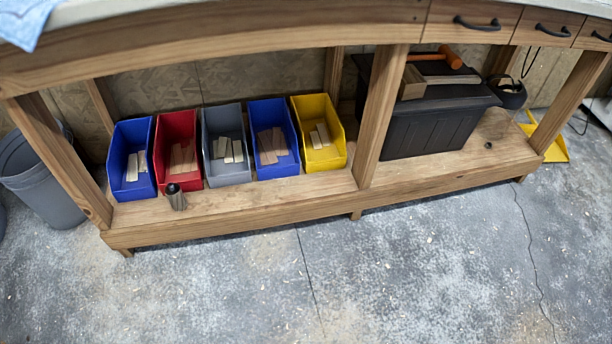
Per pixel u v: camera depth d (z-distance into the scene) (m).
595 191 1.354
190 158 1.100
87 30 0.454
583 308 0.961
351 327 0.948
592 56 0.875
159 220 0.943
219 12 0.503
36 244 1.045
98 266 1.020
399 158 1.144
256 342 0.905
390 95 0.768
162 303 0.960
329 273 1.068
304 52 1.167
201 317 0.943
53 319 0.871
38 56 0.454
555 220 1.232
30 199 0.916
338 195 1.039
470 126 1.085
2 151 0.922
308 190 1.047
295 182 1.066
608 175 1.436
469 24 0.589
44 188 0.914
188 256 1.080
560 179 1.398
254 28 0.542
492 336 0.919
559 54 1.450
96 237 1.095
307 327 0.944
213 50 0.554
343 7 0.548
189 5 0.479
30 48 0.379
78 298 0.933
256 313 0.965
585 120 1.751
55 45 0.452
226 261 1.078
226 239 1.134
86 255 1.042
